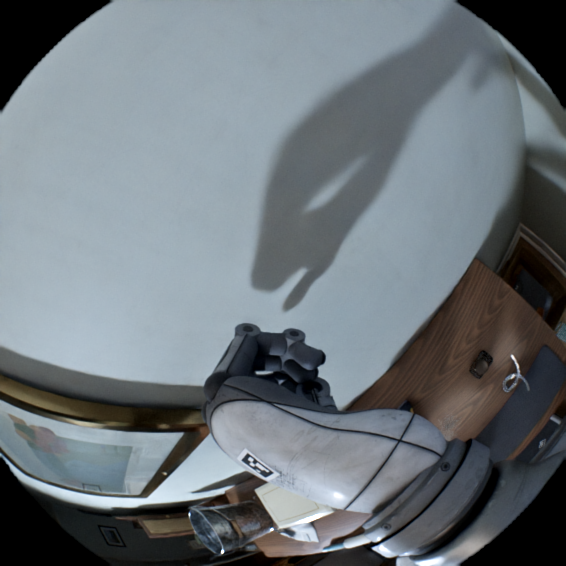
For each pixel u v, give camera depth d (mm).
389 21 81
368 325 327
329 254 203
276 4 61
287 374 169
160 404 215
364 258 230
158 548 1075
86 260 107
